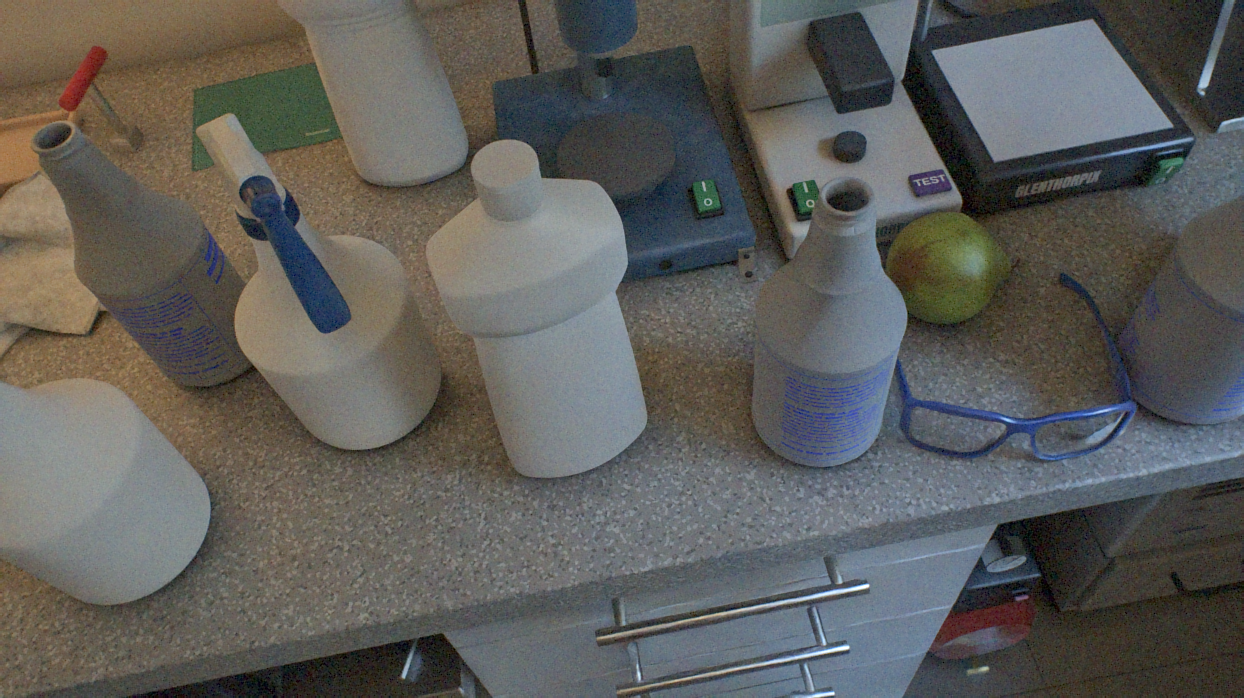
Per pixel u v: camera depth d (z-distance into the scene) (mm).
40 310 741
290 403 606
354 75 702
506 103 800
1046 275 684
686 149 746
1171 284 546
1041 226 710
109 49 927
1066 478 594
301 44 935
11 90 939
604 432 590
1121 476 592
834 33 677
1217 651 1383
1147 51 805
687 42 876
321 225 789
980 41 765
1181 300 539
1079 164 686
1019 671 1394
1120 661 1388
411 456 652
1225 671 1367
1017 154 691
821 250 476
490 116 845
